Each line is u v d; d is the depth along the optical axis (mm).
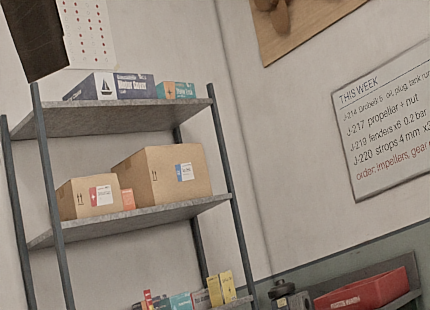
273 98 3959
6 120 2893
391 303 3048
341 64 3598
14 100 3000
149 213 2956
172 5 3969
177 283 3459
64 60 54
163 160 3138
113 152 3362
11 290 2756
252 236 3984
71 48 3319
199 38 4077
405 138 3316
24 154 2972
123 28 3625
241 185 4025
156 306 3148
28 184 2949
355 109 3528
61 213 2856
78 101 2815
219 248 3753
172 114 3401
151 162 3078
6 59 3019
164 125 3550
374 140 3451
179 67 3880
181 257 3525
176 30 3940
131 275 3253
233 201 3385
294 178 3872
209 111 3978
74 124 3016
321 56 3692
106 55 3484
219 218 3813
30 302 2764
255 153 4082
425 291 3280
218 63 4151
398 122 3341
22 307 2774
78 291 3005
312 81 3746
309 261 3817
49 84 3170
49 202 2601
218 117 3457
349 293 3161
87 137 3264
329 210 3701
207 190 3314
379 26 3412
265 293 3943
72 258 3026
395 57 3335
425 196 3263
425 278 3278
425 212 3267
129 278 3239
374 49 3441
